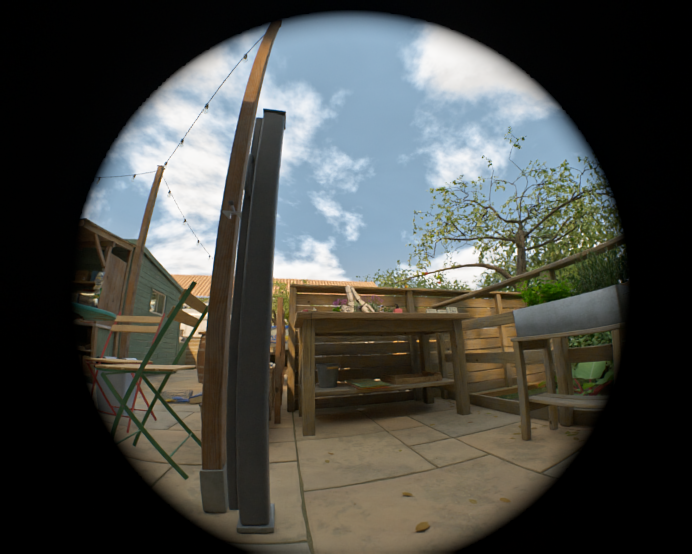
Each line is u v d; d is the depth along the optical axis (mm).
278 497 800
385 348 2549
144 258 4345
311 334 1664
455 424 1598
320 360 2356
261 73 1138
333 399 2294
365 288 2586
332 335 2238
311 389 1578
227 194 935
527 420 1171
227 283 856
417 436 1422
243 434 652
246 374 694
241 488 612
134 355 4026
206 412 740
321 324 1718
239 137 1010
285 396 2950
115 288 3522
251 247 787
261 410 680
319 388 1844
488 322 1980
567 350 1316
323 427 1682
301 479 951
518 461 943
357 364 2436
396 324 1861
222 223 902
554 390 1264
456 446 1215
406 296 2737
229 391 692
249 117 1049
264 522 601
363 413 2070
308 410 1542
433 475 933
